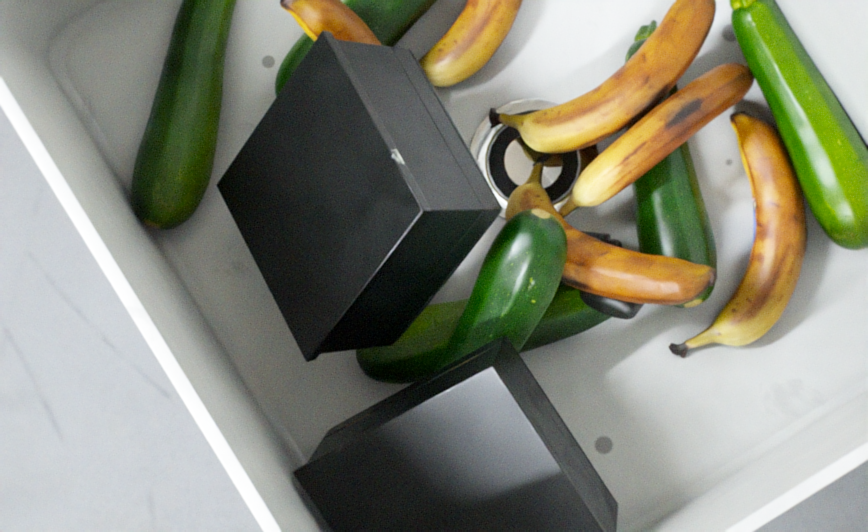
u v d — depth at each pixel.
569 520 1.488
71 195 1.328
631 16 1.656
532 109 1.647
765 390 1.621
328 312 1.511
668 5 1.657
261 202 1.562
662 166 1.596
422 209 1.440
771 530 2.155
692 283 1.527
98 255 1.323
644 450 1.616
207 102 1.610
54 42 1.653
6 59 1.424
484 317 1.529
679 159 1.600
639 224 1.603
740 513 1.341
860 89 1.556
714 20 1.655
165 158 1.591
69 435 2.172
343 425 1.559
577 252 1.551
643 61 1.586
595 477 1.545
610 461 1.615
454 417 1.476
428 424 1.480
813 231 1.635
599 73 1.651
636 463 1.615
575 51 1.653
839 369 1.623
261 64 1.654
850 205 1.580
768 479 1.432
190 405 1.312
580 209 1.639
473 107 1.649
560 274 1.523
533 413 1.495
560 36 1.655
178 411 2.174
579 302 1.594
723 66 1.609
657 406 1.620
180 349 1.371
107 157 1.642
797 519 2.156
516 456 1.478
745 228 1.636
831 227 1.593
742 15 1.601
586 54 1.653
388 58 1.536
